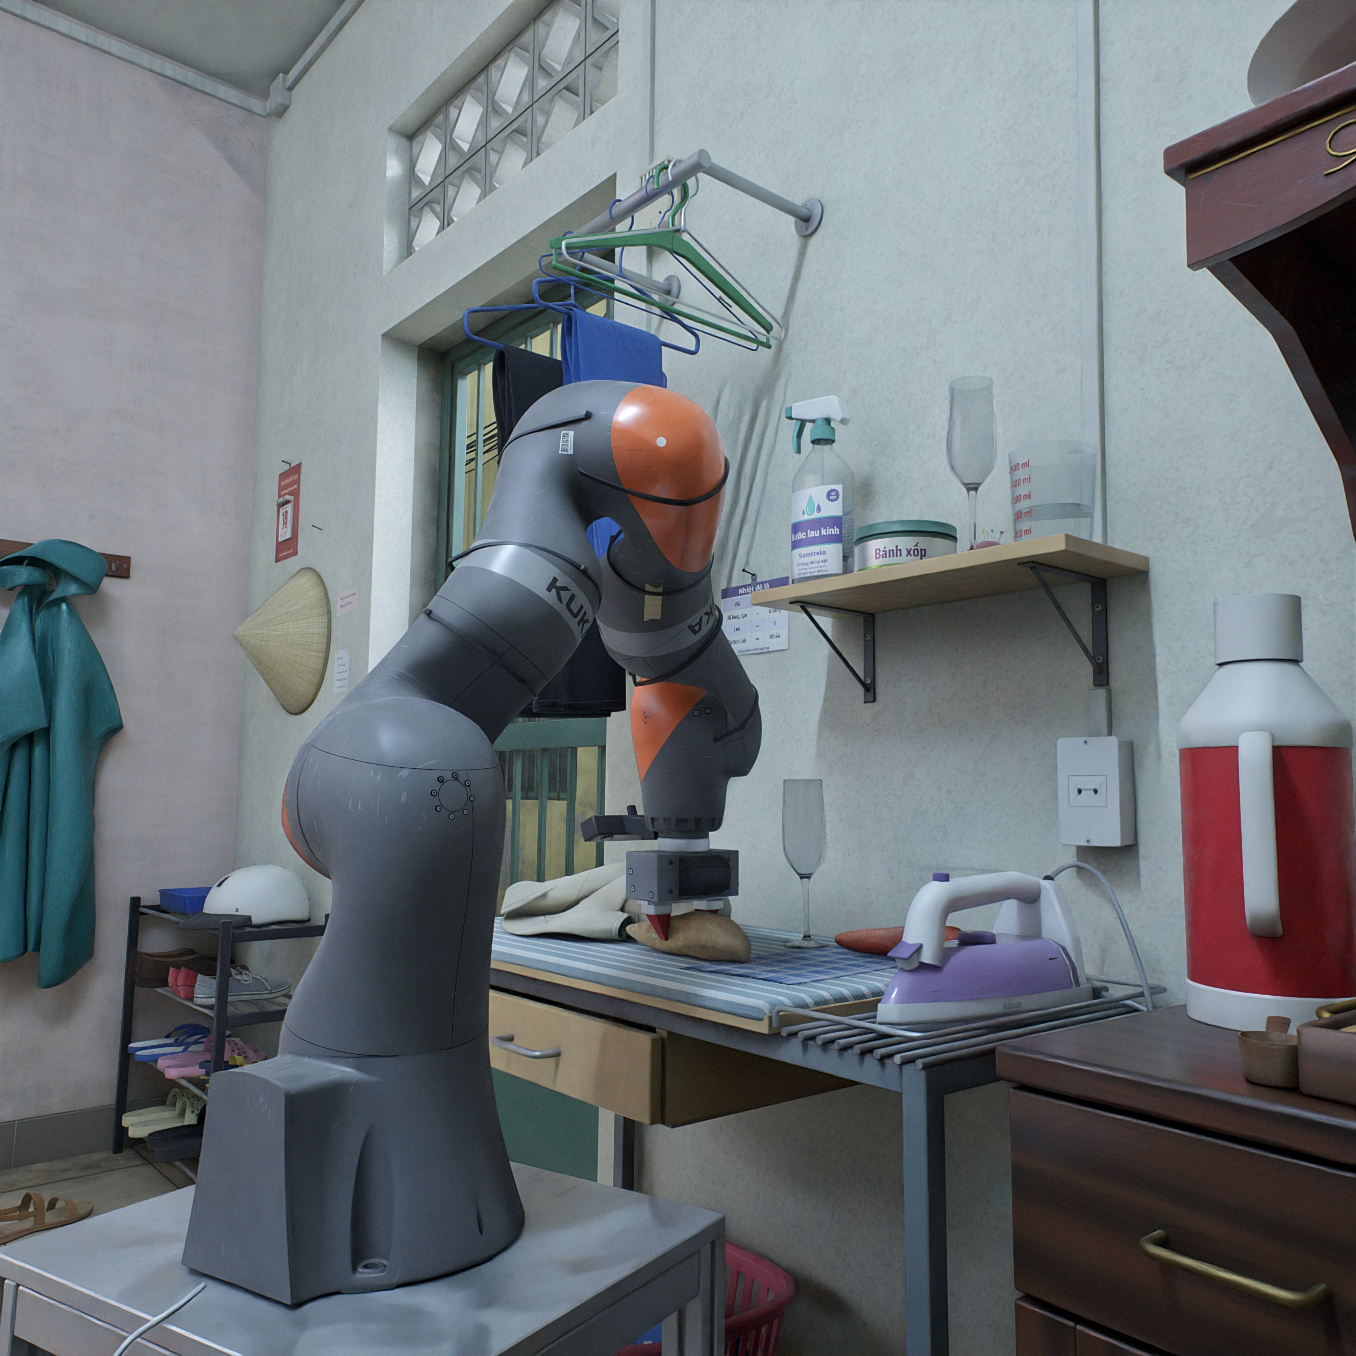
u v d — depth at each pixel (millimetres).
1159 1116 800
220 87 3628
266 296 3642
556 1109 2425
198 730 3457
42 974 3014
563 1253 897
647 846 1938
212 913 2801
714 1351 962
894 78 1634
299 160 3493
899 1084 962
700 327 1932
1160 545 1273
